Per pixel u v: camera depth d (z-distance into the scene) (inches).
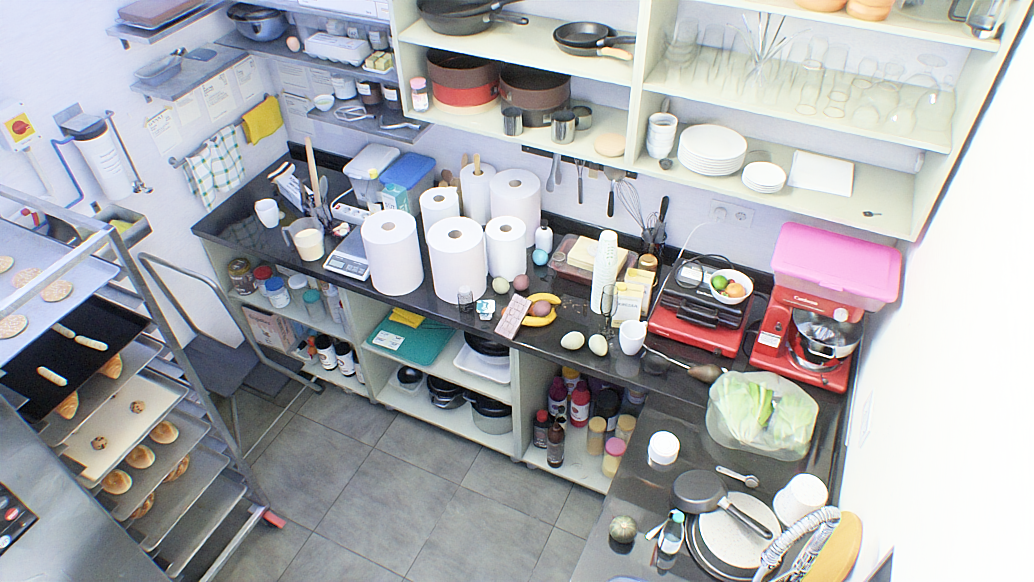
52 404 68.83
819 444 79.62
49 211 70.32
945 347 52.12
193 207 110.96
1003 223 47.33
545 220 102.00
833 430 80.98
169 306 112.30
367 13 88.45
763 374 87.35
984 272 48.27
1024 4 54.15
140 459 85.98
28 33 79.54
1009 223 46.06
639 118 77.72
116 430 81.07
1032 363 35.65
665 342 91.61
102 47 88.64
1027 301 38.89
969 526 37.08
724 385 81.79
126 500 83.39
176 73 95.96
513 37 83.34
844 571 57.85
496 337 93.38
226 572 105.15
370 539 108.91
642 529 72.48
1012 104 53.62
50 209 70.05
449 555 106.82
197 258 114.96
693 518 73.22
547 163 103.88
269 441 122.62
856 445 72.84
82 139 85.60
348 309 107.34
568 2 85.17
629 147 80.20
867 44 73.05
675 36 81.99
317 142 124.12
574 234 108.37
